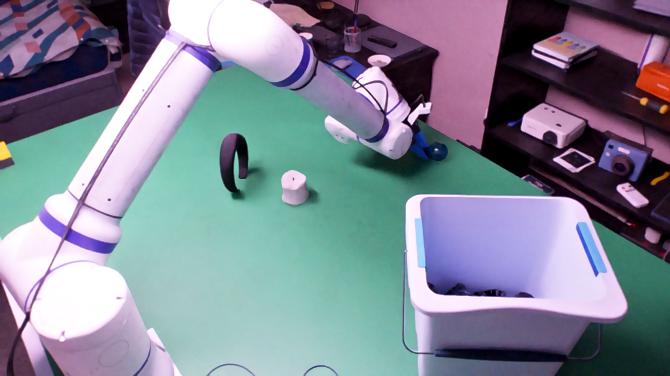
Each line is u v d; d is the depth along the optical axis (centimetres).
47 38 304.2
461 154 167.2
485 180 156.8
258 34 94.3
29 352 116.7
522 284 114.0
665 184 174.9
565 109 214.8
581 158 186.9
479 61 241.8
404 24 273.0
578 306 80.1
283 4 292.1
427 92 273.0
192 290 128.3
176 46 101.4
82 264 98.9
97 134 183.3
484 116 253.2
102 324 86.4
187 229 144.9
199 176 163.0
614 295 81.4
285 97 198.6
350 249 137.1
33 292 94.4
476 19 233.4
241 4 96.7
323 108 120.2
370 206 149.7
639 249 133.6
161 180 162.1
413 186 155.8
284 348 115.0
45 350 116.6
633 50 182.9
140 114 101.0
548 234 104.4
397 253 135.4
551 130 190.0
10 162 170.0
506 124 205.5
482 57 239.4
